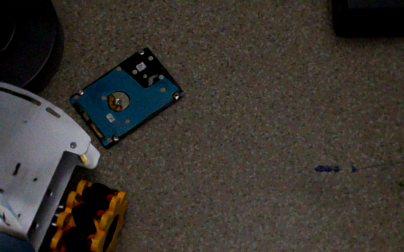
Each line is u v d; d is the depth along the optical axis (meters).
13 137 0.525
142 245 0.598
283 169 0.620
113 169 0.622
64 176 0.562
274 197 0.611
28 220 0.502
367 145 0.627
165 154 0.626
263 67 0.656
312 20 0.673
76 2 0.683
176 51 0.663
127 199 0.612
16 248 0.442
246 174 0.619
